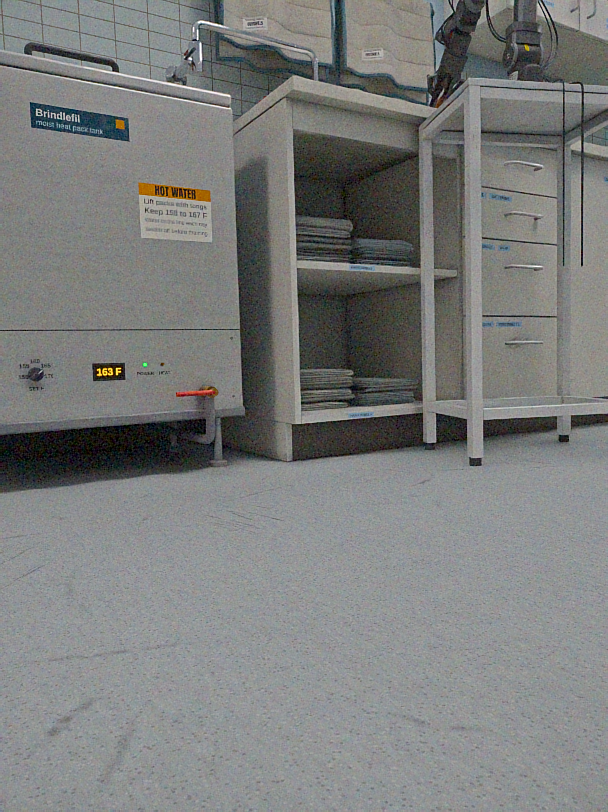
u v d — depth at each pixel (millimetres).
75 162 1355
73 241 1361
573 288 2074
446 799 384
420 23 2290
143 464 1666
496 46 2536
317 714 479
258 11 1961
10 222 1297
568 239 1806
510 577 757
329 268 1623
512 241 1941
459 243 1839
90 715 487
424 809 376
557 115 1630
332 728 461
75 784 408
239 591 737
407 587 735
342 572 792
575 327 2089
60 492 1334
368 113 1652
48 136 1326
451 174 1841
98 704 502
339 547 895
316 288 2062
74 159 1354
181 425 2045
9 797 397
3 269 1295
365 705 490
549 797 383
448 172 1851
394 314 2101
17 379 1319
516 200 1920
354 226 2259
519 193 1925
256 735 455
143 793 397
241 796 392
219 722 473
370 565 815
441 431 1909
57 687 530
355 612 667
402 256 1898
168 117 1452
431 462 1569
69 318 1365
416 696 501
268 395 1704
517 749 430
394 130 1701
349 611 670
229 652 585
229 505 1171
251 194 1714
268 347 1687
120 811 382
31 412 1335
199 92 1486
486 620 638
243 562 842
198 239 1502
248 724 469
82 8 1828
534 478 1337
